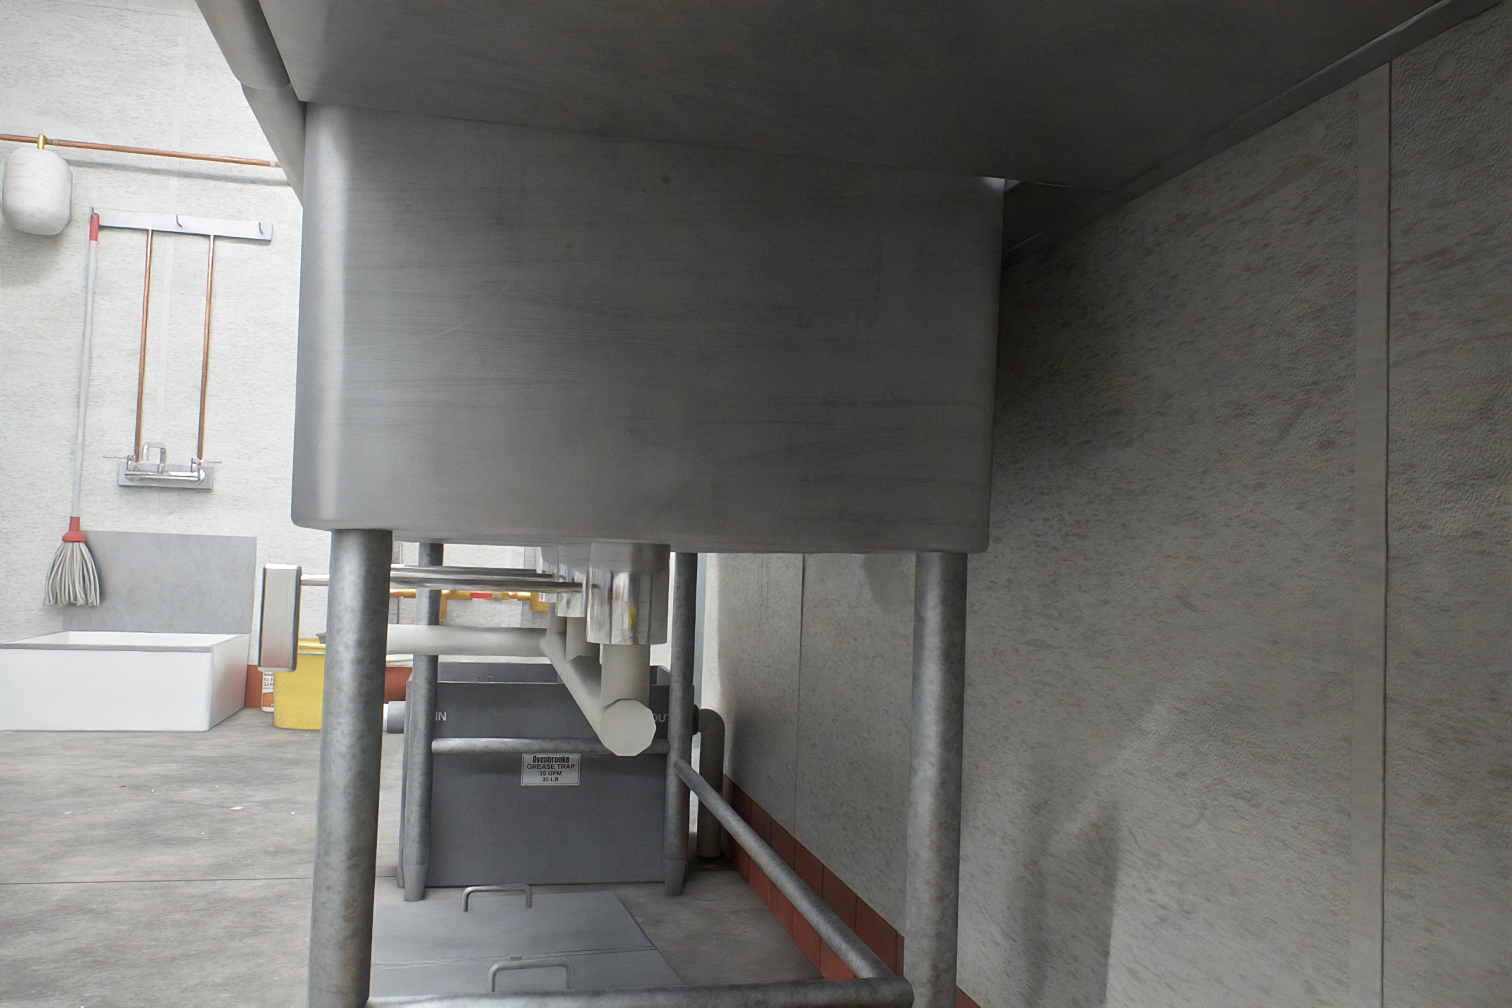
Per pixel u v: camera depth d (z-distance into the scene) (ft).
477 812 6.666
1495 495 1.938
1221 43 2.130
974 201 2.897
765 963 5.557
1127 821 2.976
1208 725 2.666
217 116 13.907
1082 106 2.440
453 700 6.664
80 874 6.620
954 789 2.934
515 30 2.181
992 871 3.727
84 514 13.432
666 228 2.734
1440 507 2.048
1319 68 2.219
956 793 2.941
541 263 2.671
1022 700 3.577
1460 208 2.035
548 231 2.676
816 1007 2.861
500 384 2.645
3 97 13.430
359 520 2.574
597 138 2.706
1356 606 2.222
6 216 12.890
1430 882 2.032
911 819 2.958
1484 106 1.996
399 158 2.612
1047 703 3.420
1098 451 3.201
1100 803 3.107
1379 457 2.182
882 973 3.262
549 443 2.664
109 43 13.690
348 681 2.638
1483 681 1.944
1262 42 2.120
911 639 4.515
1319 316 2.370
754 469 2.762
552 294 2.674
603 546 3.268
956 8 2.034
